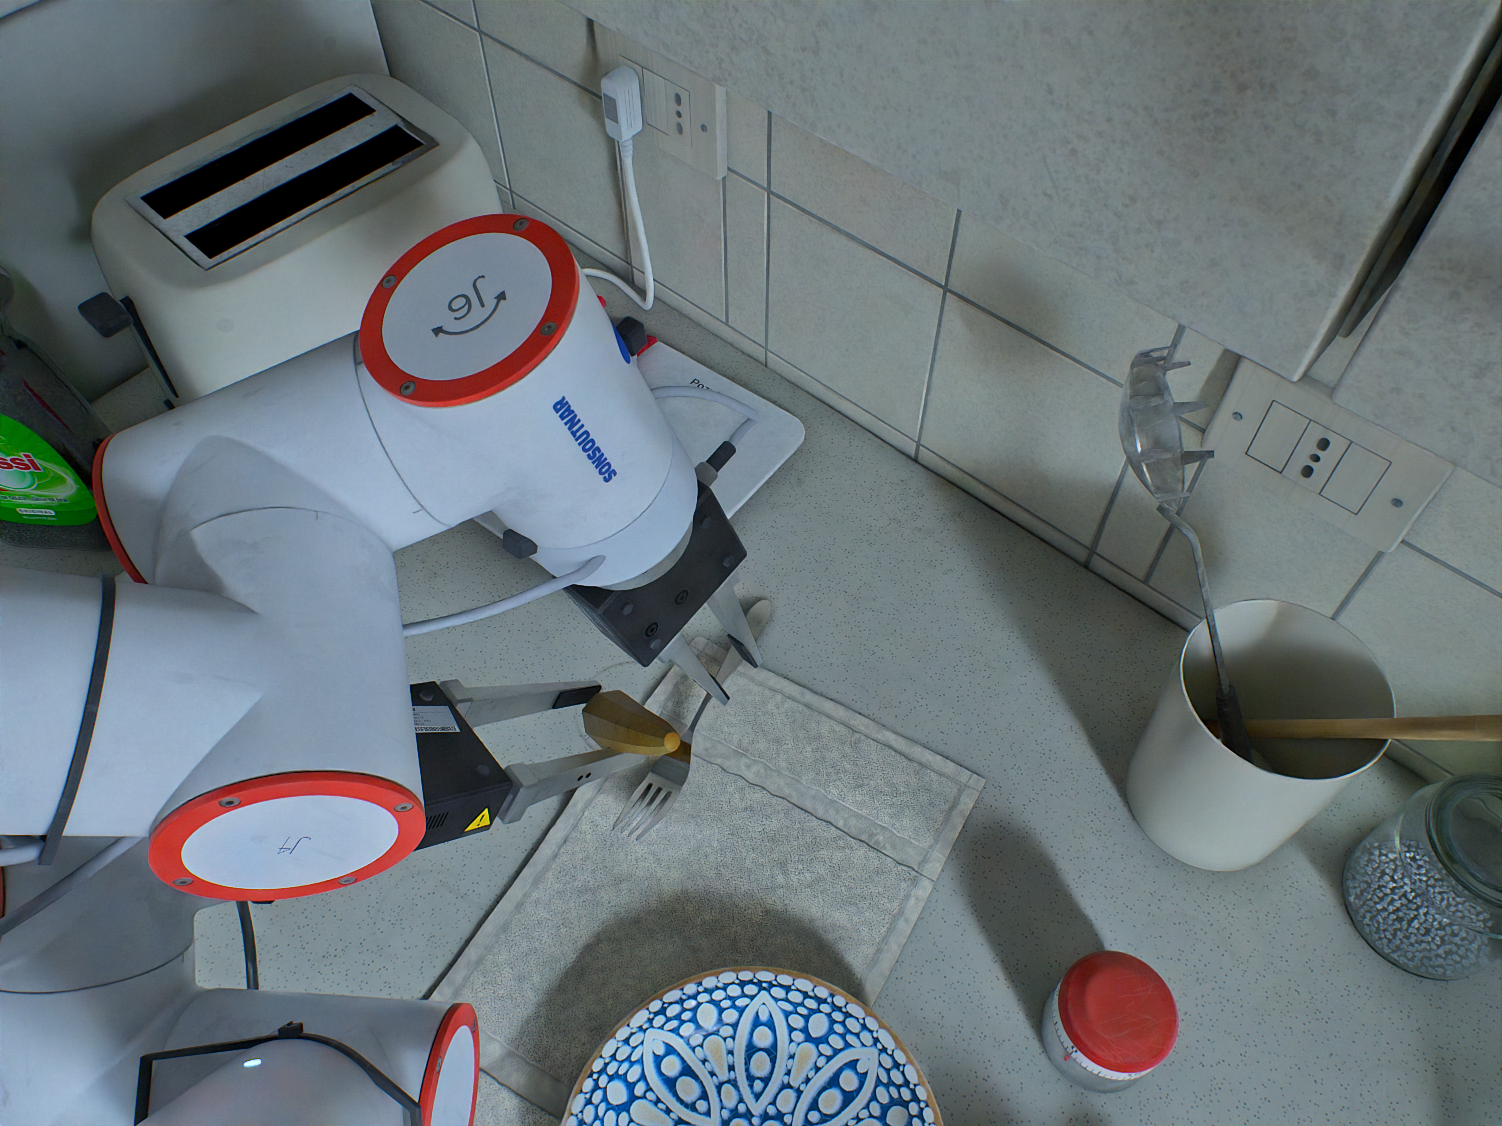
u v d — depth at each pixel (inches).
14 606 12.67
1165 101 8.68
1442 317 8.29
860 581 33.28
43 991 16.79
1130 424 23.53
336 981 26.88
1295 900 28.01
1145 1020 24.07
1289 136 8.22
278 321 30.65
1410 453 23.95
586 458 16.77
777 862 28.42
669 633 22.63
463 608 32.73
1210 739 24.43
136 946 17.38
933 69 9.91
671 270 38.52
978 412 32.68
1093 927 27.63
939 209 28.94
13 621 12.55
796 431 35.58
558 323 15.14
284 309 30.56
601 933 27.42
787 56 10.93
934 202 28.90
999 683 31.39
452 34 38.51
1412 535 25.59
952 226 29.02
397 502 16.32
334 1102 15.41
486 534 34.21
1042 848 28.74
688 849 28.56
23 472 31.18
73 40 31.96
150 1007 17.64
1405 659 27.91
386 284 16.30
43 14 31.06
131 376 38.97
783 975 25.69
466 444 15.95
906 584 33.22
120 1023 17.29
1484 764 28.29
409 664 31.70
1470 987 26.85
